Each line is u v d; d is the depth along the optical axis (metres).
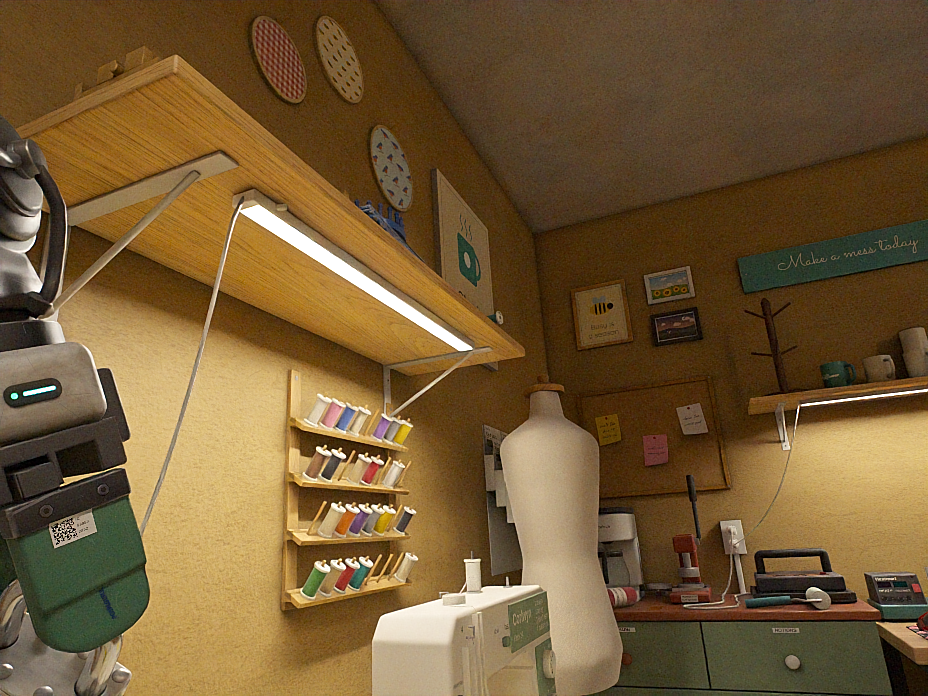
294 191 0.623
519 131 2.073
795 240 2.327
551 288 2.687
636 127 2.088
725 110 2.028
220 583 0.768
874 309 2.162
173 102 0.490
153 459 0.707
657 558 2.240
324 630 0.941
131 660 0.641
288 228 0.664
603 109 1.989
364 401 1.165
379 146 1.400
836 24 1.699
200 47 0.901
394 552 1.160
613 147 2.191
